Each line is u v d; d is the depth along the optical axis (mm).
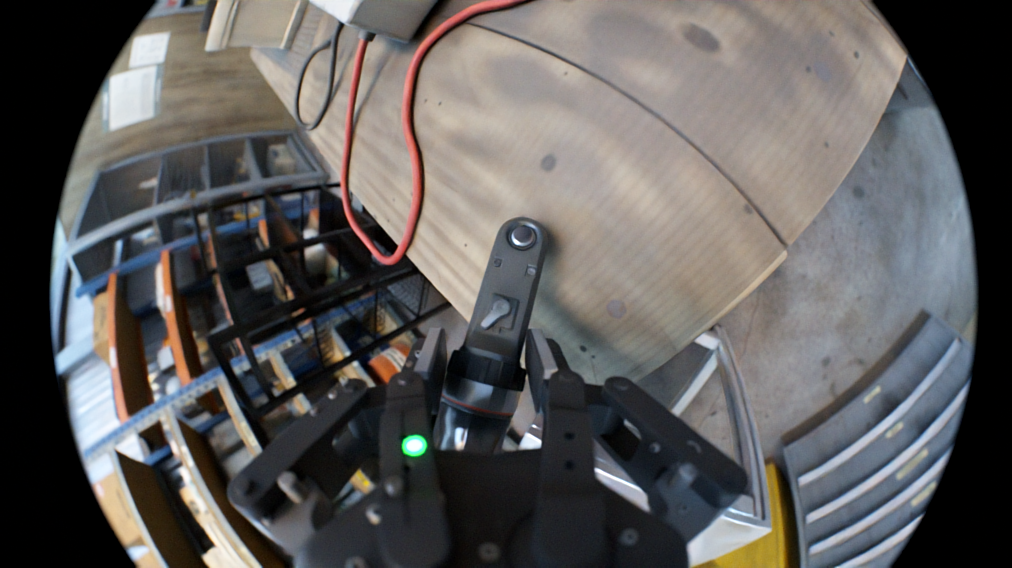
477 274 201
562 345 185
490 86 144
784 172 83
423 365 94
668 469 59
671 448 59
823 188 71
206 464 530
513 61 130
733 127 90
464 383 109
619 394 81
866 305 401
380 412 77
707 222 115
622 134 121
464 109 158
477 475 54
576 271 162
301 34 216
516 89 137
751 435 345
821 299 519
